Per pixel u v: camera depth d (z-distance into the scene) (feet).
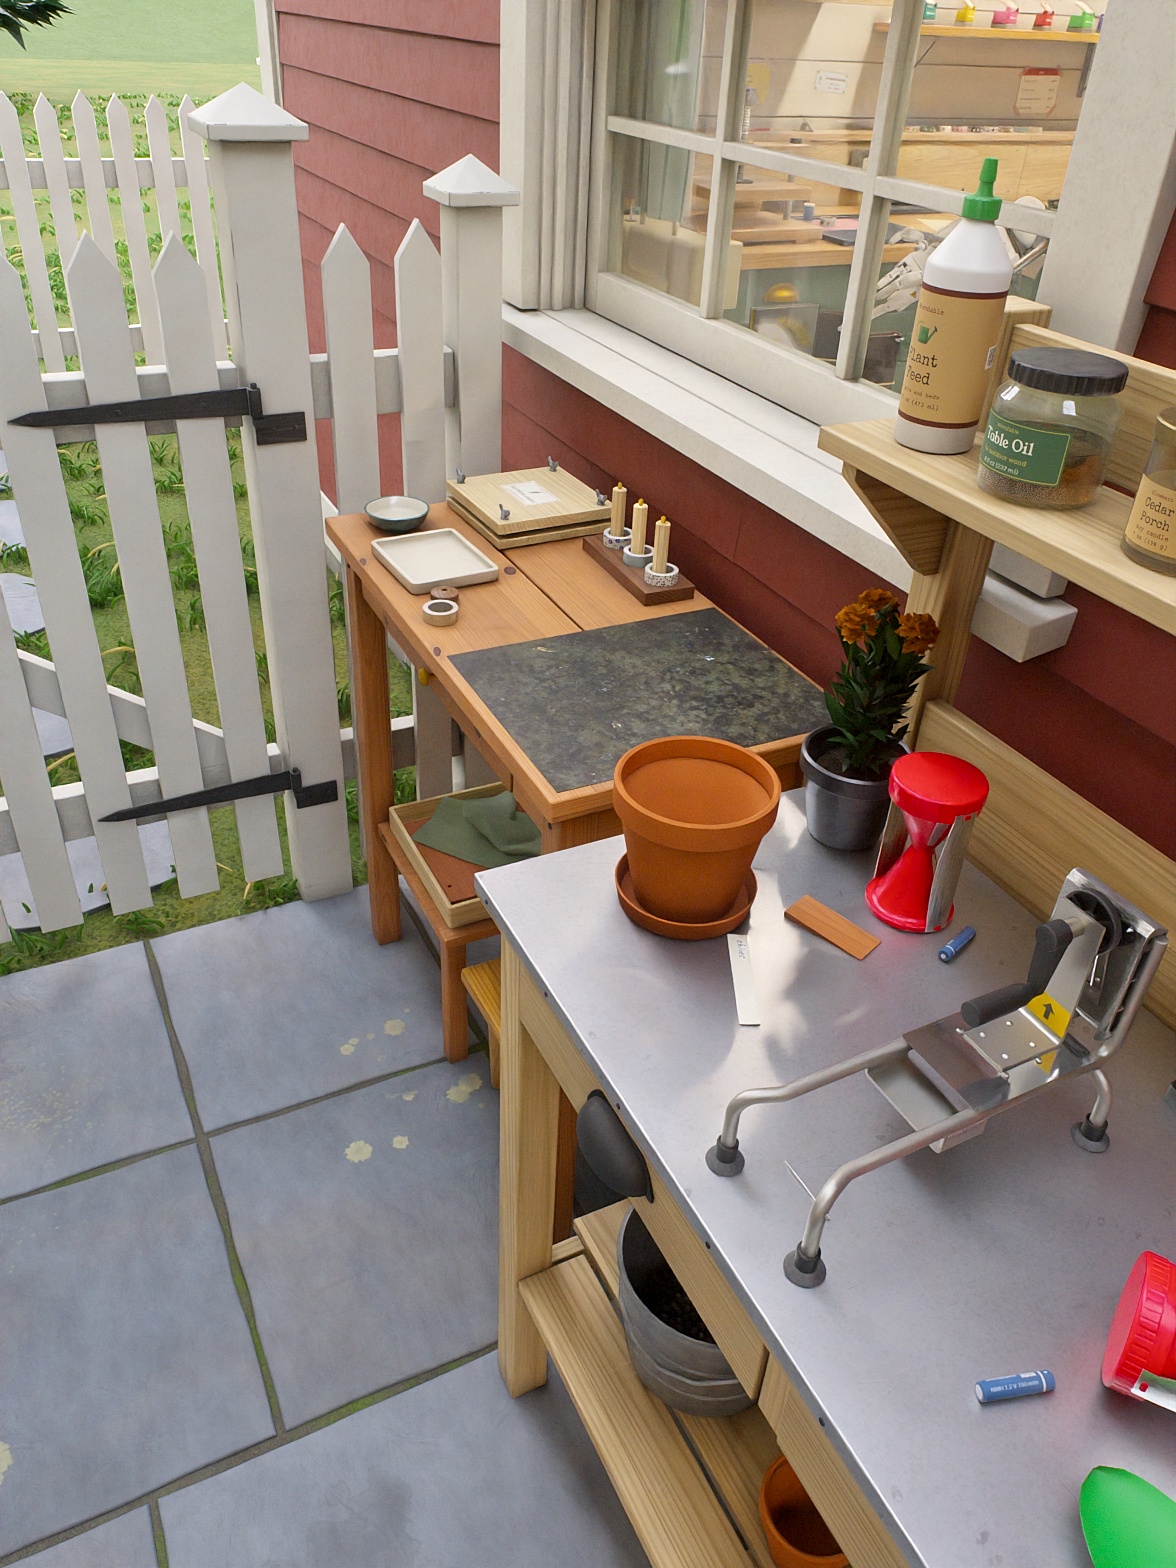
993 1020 2.612
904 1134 2.631
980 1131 2.449
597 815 3.901
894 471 2.848
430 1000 6.387
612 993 2.957
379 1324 4.834
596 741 3.942
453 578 4.848
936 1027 2.596
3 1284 4.900
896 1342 2.220
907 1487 2.003
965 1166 2.566
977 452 2.943
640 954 3.082
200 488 5.479
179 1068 5.926
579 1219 4.395
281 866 6.789
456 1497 4.296
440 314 5.565
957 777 3.064
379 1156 5.522
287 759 6.495
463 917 5.587
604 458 5.658
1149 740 3.200
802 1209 2.455
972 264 2.676
